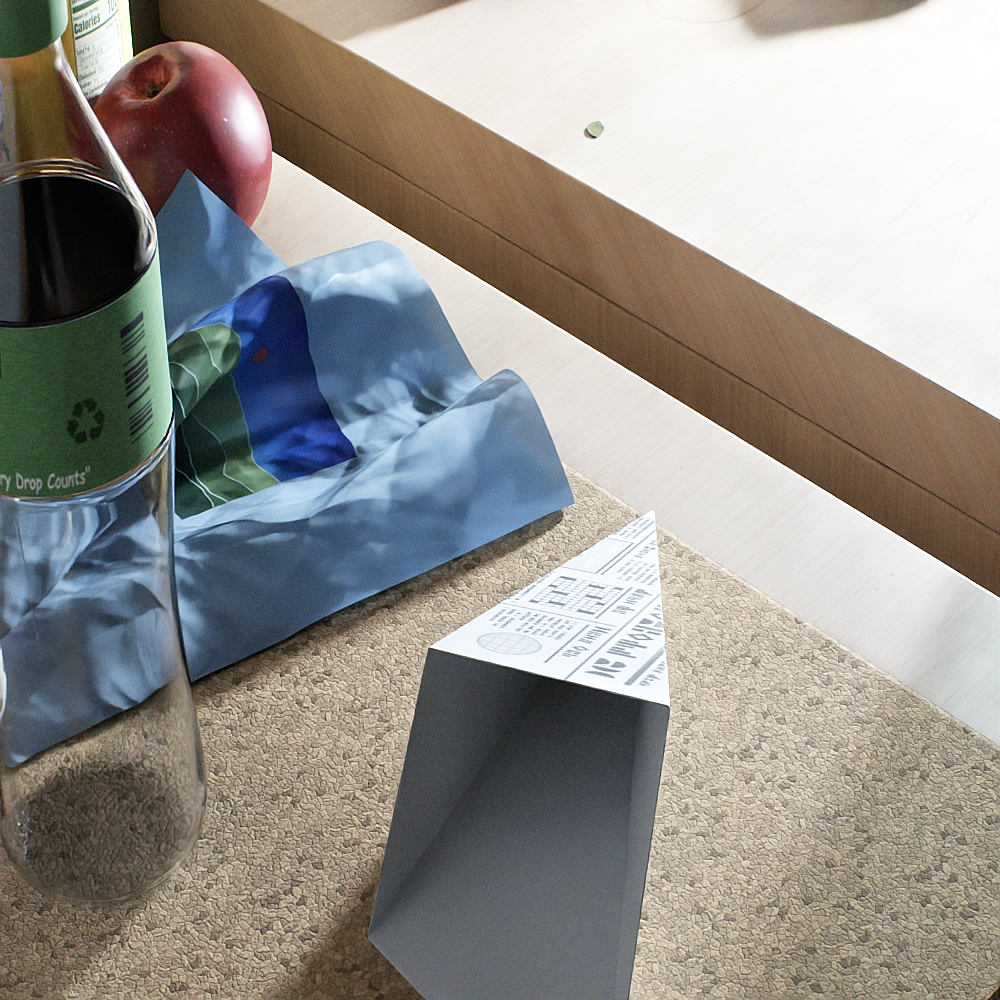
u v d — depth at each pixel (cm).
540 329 112.4
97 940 89.2
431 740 89.0
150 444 83.9
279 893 90.4
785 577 101.2
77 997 87.6
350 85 128.9
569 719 95.6
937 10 129.0
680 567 101.2
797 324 113.3
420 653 98.4
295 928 89.3
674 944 88.3
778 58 126.4
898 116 122.7
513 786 93.4
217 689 97.4
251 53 133.6
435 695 88.2
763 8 129.6
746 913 89.2
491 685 92.7
